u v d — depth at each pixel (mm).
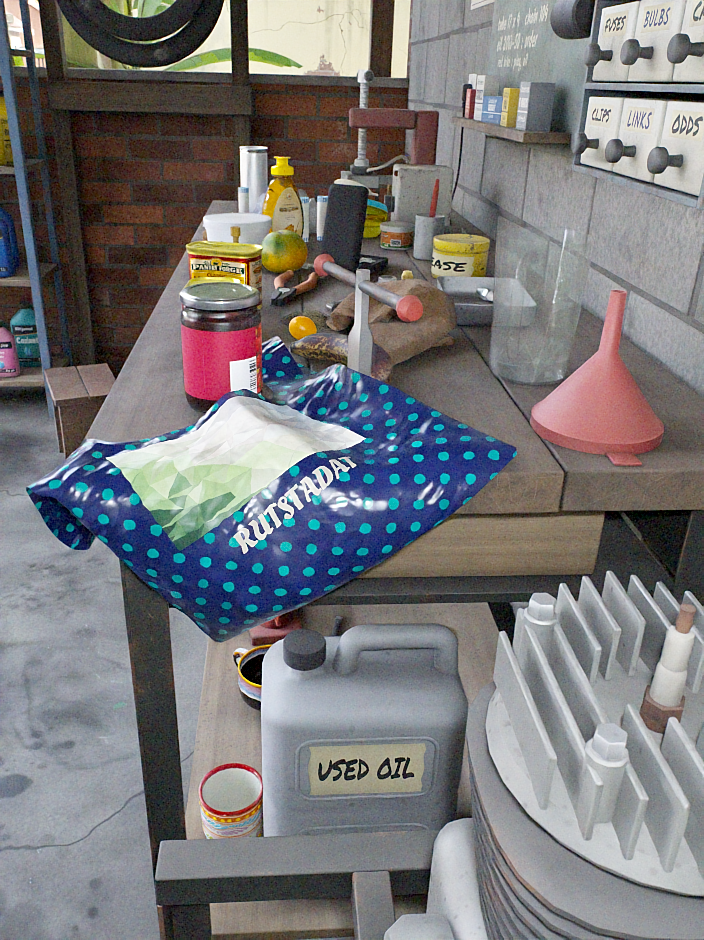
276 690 922
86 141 2933
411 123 1779
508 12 1581
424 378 882
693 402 837
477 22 1903
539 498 686
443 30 2300
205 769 1197
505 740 351
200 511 650
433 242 1319
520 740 345
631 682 379
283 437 681
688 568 769
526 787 332
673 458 708
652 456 711
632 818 293
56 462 2628
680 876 298
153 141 2948
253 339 744
